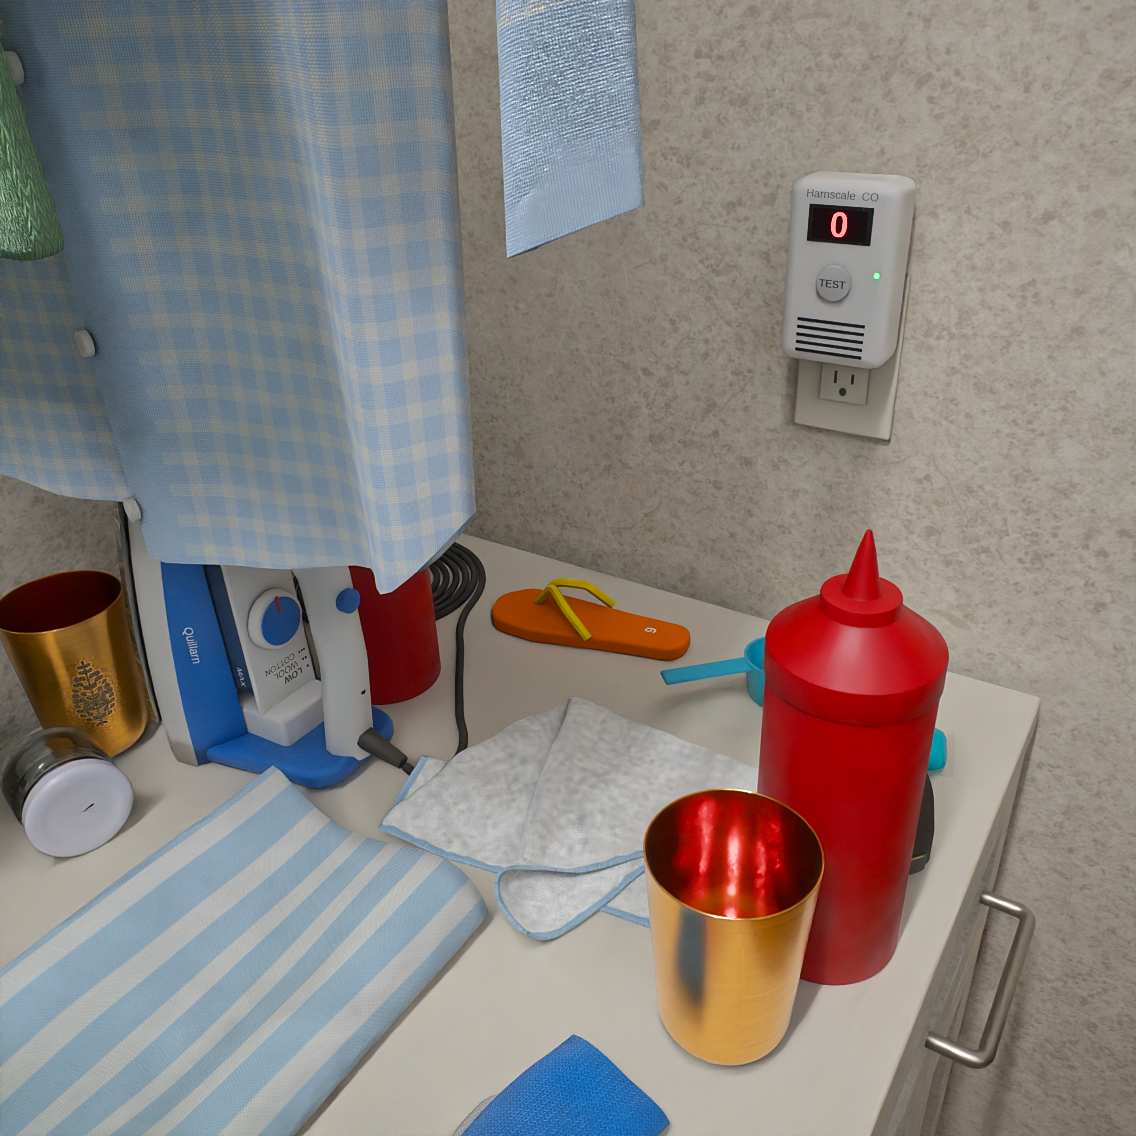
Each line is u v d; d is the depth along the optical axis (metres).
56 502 0.721
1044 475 0.666
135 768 0.687
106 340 0.394
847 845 0.471
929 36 0.593
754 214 0.695
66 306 0.445
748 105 0.665
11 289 0.451
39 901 0.588
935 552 0.731
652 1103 0.454
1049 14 0.557
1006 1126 0.942
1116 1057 0.840
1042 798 0.772
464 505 0.360
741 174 0.688
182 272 0.381
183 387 0.402
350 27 0.278
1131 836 0.746
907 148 0.625
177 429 0.410
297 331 0.370
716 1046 0.465
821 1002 0.512
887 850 0.476
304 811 0.603
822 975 0.516
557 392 0.852
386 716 0.696
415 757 0.686
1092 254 0.596
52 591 0.689
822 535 0.775
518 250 0.270
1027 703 0.713
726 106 0.673
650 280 0.759
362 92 0.286
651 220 0.738
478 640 0.806
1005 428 0.667
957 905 0.562
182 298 0.385
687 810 0.481
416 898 0.529
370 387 0.326
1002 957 0.859
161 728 0.723
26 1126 0.459
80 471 0.488
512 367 0.866
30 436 0.486
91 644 0.641
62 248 0.250
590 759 0.646
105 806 0.616
